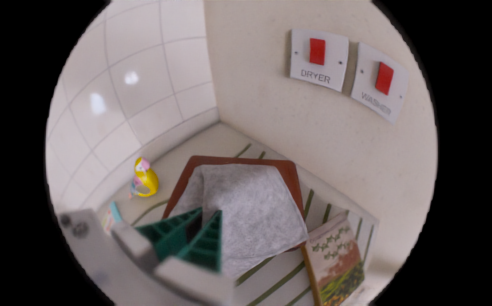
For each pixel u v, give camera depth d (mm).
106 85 94
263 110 244
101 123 120
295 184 170
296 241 103
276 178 166
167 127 286
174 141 310
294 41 101
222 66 248
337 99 116
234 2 94
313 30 70
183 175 196
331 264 70
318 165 204
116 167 187
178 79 239
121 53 82
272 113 230
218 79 291
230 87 277
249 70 204
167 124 282
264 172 157
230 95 296
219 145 312
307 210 166
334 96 118
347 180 157
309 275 76
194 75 265
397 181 53
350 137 125
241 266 89
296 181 174
